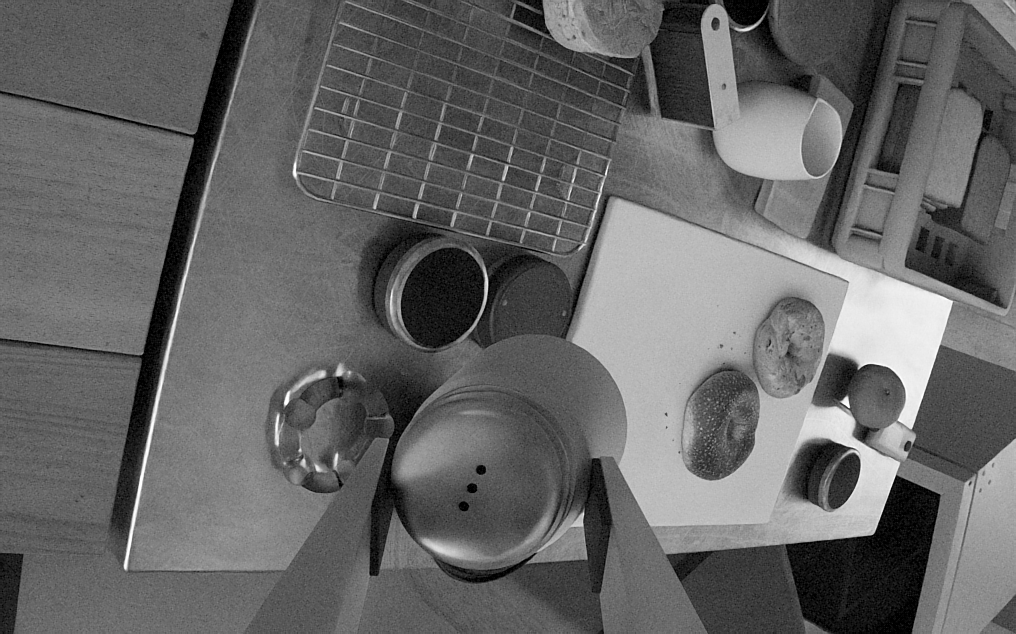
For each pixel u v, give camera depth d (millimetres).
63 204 491
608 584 199
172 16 497
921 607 1597
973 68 1011
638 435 810
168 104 511
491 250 676
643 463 825
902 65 884
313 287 600
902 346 1090
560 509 211
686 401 837
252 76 536
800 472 1019
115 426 543
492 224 671
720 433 829
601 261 727
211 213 545
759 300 863
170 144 518
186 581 1645
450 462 208
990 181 1021
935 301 1115
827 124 752
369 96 586
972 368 1825
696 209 795
